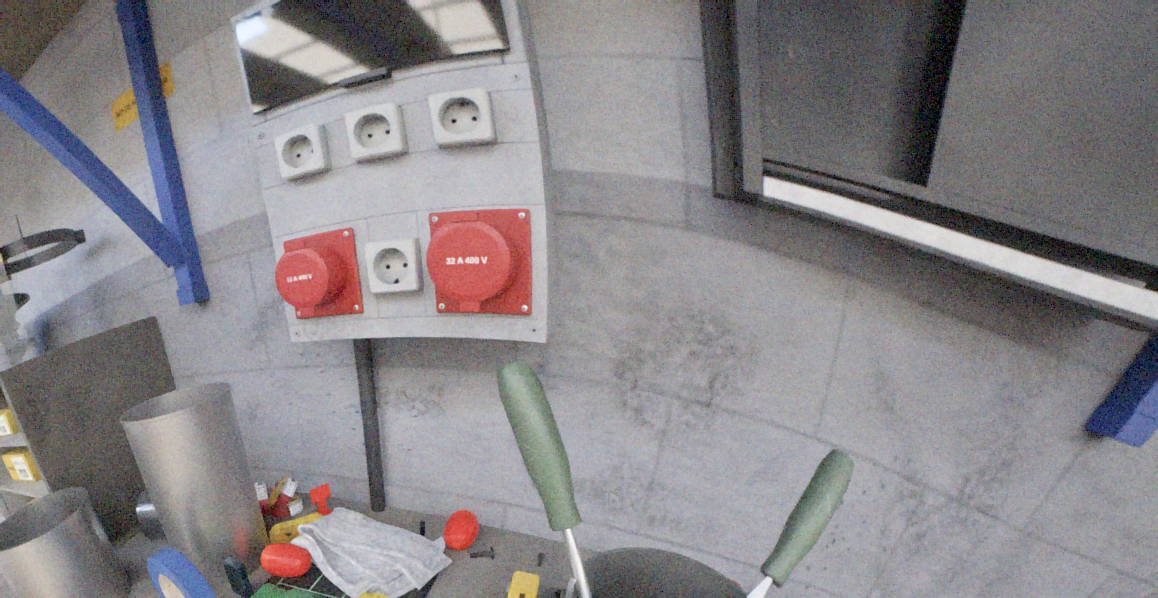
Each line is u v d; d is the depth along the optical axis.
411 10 0.159
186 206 0.512
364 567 0.556
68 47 0.309
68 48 0.311
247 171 0.439
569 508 0.228
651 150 0.206
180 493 0.521
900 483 0.204
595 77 0.176
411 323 0.390
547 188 0.252
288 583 0.594
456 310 0.352
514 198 0.255
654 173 0.222
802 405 0.266
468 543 0.571
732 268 0.238
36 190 0.597
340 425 0.671
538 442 0.218
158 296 0.672
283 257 0.362
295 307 0.436
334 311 0.417
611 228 0.294
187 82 0.347
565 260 0.348
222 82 0.337
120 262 0.654
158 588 0.528
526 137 0.209
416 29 0.174
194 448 0.488
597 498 0.509
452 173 0.264
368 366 0.550
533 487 0.556
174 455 0.486
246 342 0.654
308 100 0.257
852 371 0.198
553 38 0.161
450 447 0.592
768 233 0.185
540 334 0.329
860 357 0.183
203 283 0.601
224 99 0.359
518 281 0.303
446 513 0.669
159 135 0.409
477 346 0.475
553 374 0.444
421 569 0.550
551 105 0.225
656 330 0.338
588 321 0.379
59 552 0.507
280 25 0.203
